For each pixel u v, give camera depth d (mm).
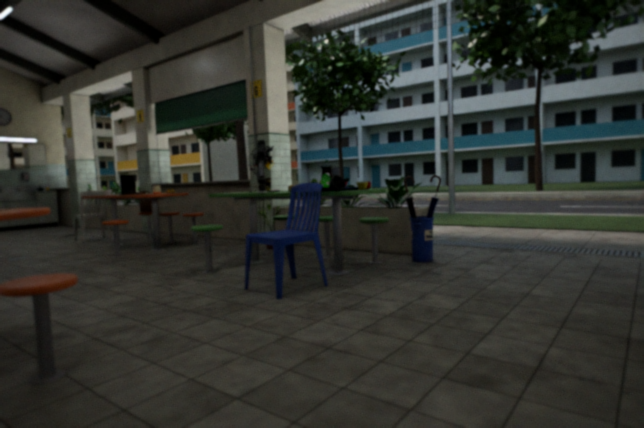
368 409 1564
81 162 9496
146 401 1685
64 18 7170
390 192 4839
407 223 4600
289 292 3262
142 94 7539
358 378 1811
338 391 1706
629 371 1780
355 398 1646
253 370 1927
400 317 2579
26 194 9634
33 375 1963
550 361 1903
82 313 2918
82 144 9514
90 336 2455
